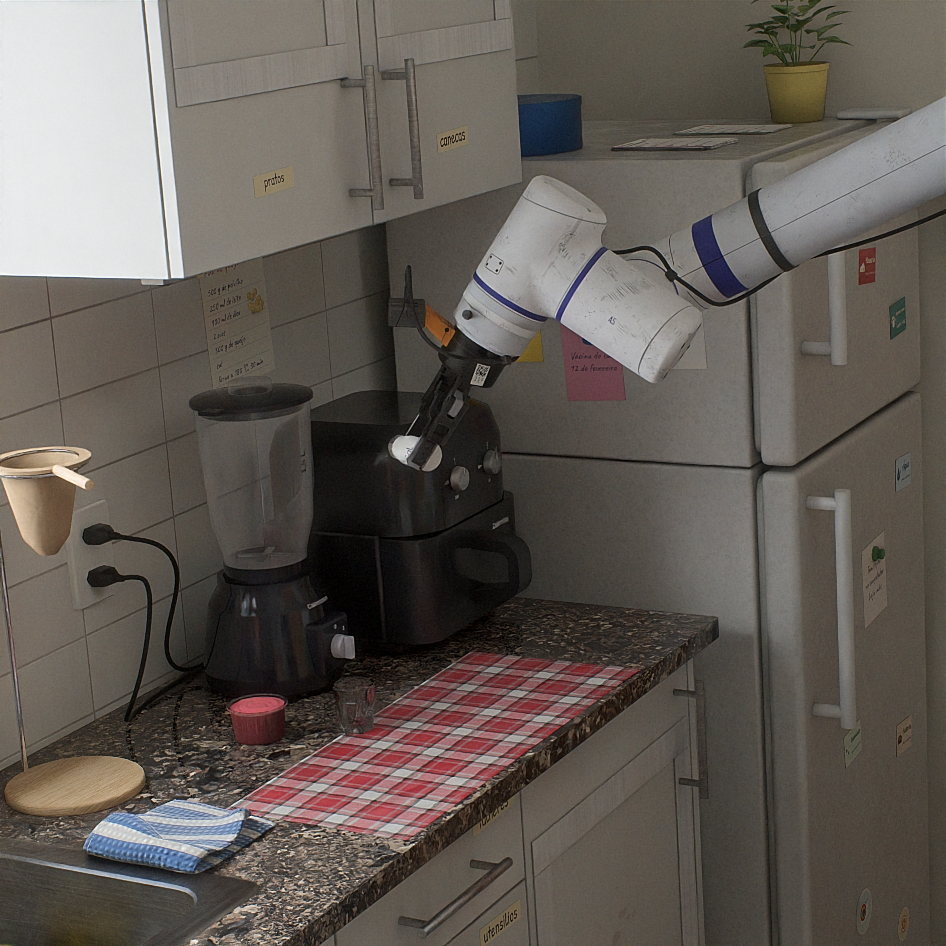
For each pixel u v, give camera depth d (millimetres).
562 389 3210
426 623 2965
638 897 3014
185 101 2396
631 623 3088
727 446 3108
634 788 2974
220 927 2232
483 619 3147
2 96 2475
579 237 2562
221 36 2450
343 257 3287
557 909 2802
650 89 3692
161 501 2940
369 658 3013
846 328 3036
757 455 3118
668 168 3050
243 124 2496
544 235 2556
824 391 3149
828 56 3535
